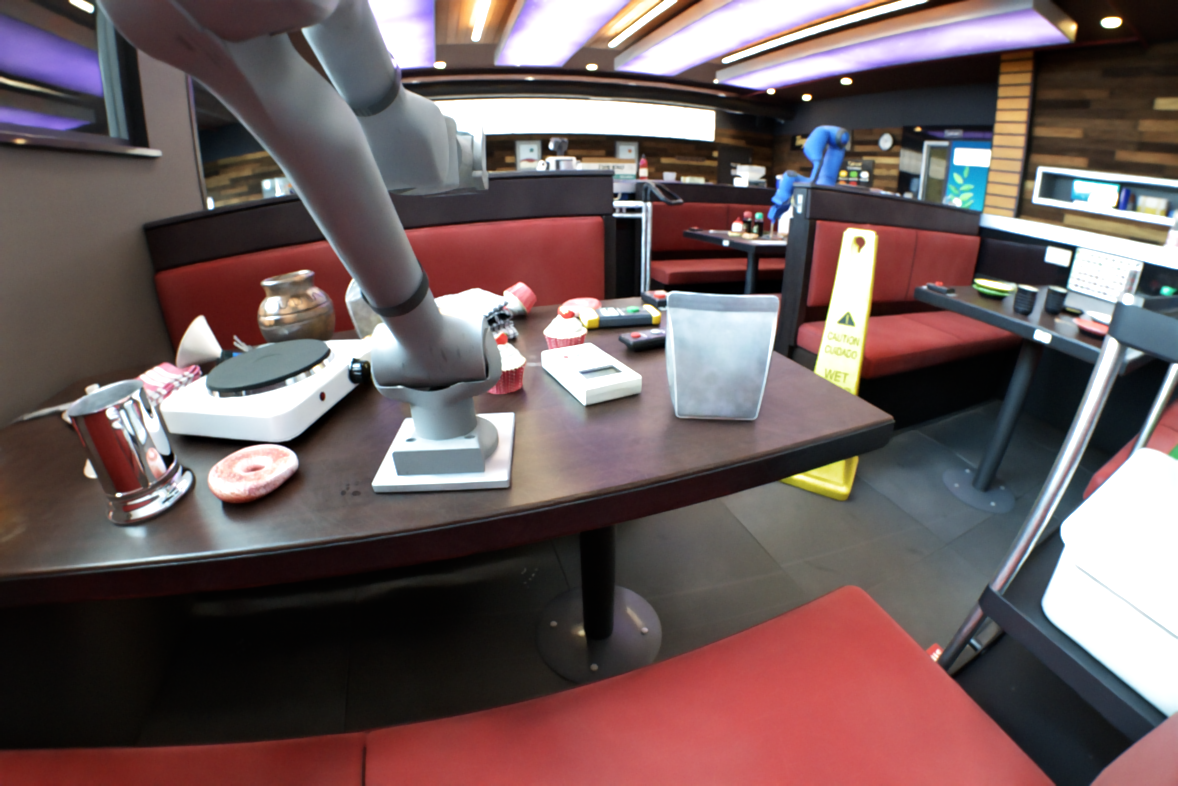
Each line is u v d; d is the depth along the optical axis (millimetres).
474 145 496
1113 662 318
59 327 672
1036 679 636
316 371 552
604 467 451
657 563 1275
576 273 1464
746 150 8650
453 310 783
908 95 5496
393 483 406
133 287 950
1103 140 2679
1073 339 883
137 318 967
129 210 918
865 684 462
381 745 415
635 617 1090
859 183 6902
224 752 370
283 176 7203
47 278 635
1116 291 1439
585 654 990
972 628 478
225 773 345
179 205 1184
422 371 392
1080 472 1468
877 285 1939
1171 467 447
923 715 407
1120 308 290
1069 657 340
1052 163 3222
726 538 1357
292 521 365
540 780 390
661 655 993
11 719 392
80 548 295
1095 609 343
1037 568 487
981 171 4121
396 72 235
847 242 1267
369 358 643
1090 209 2967
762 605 1109
